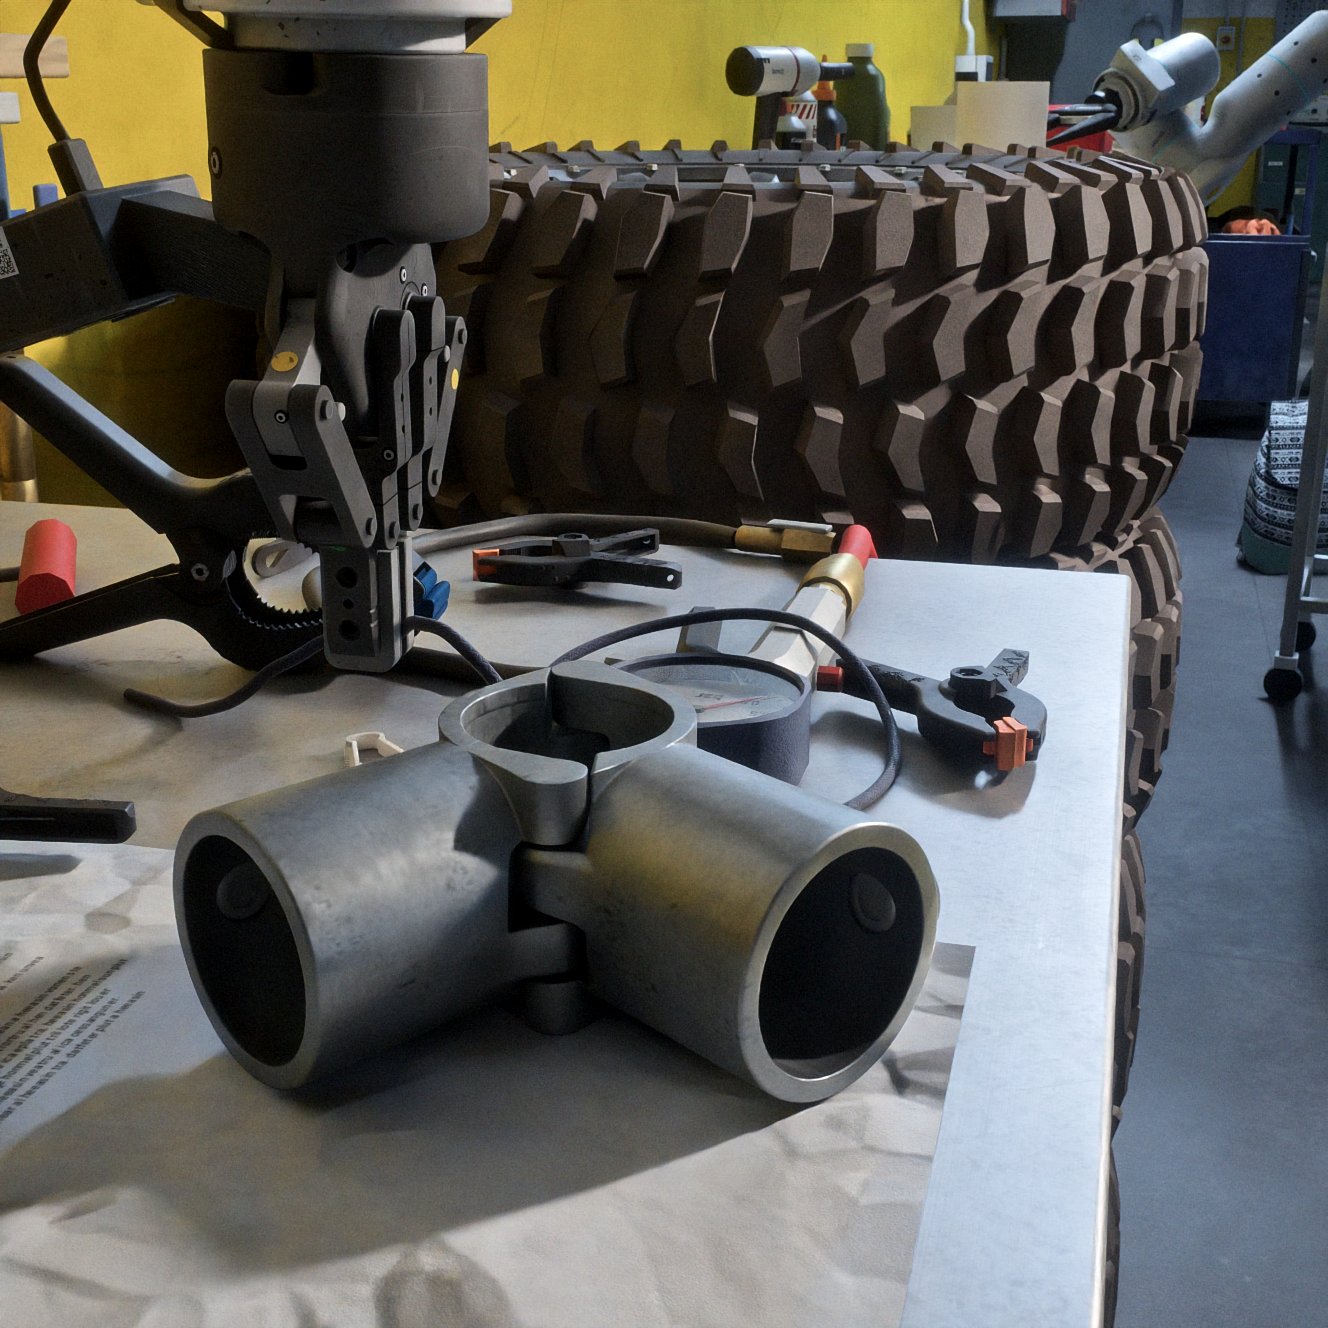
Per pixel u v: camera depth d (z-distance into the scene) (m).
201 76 1.190
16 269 0.467
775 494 0.994
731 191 0.959
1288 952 2.314
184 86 1.170
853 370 0.960
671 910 0.342
